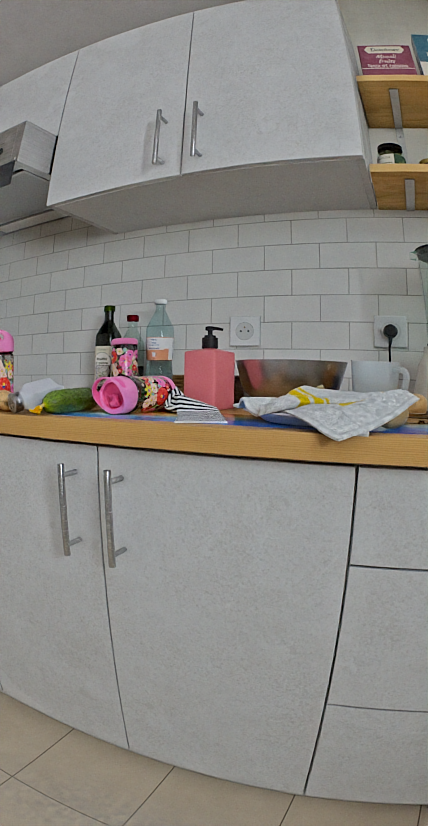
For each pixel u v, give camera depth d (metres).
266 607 0.653
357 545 0.599
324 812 0.657
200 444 0.648
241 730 0.686
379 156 0.940
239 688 0.680
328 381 0.960
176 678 0.724
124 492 0.727
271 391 0.965
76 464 0.759
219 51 0.875
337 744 0.621
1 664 0.921
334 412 0.595
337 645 0.634
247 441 0.623
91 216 1.198
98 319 1.426
